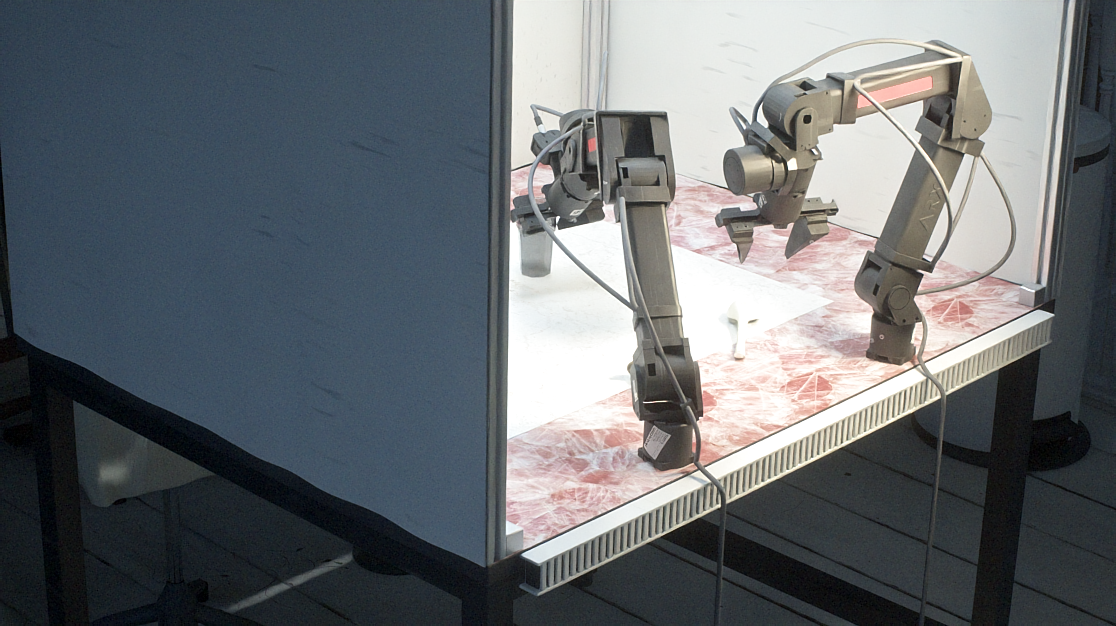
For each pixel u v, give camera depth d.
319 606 4.254
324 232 2.723
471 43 2.470
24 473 4.708
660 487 2.898
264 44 2.711
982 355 3.313
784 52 3.719
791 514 4.621
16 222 3.192
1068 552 4.496
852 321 3.384
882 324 3.230
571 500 2.856
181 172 2.897
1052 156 3.389
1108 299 5.674
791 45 3.706
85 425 3.643
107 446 3.665
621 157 3.034
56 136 3.068
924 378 3.214
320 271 2.748
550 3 3.897
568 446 2.992
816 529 4.566
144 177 2.951
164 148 2.907
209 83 2.804
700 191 3.871
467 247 2.565
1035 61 3.397
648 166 3.004
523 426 3.040
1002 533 3.609
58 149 3.074
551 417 3.067
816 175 3.750
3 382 4.831
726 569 4.414
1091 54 5.359
